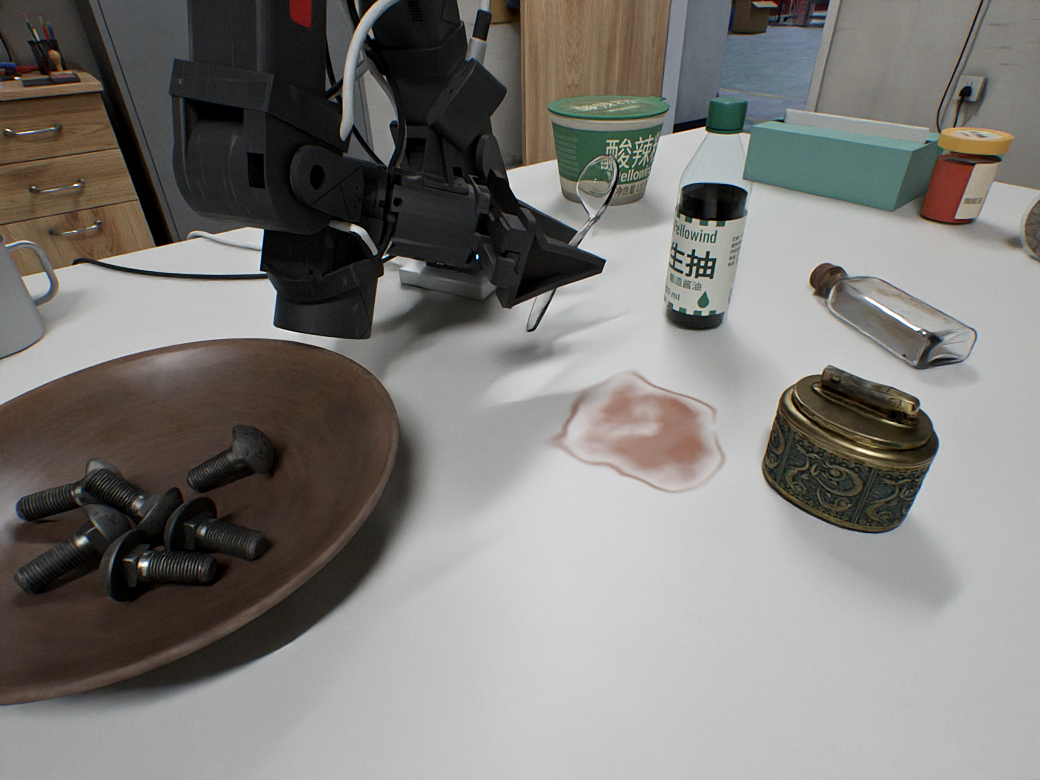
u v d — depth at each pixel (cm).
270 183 29.6
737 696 24.7
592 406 41.3
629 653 26.3
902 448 28.9
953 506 33.1
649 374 44.4
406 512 33.5
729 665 25.8
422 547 31.4
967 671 25.4
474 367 45.7
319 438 35.9
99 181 198.0
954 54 248.6
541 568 30.2
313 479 33.5
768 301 53.8
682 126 423.3
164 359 39.5
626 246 65.1
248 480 34.6
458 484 35.3
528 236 37.3
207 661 26.4
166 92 217.1
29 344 49.3
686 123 424.4
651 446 37.6
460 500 34.2
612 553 30.9
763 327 49.9
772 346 47.4
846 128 78.8
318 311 37.3
